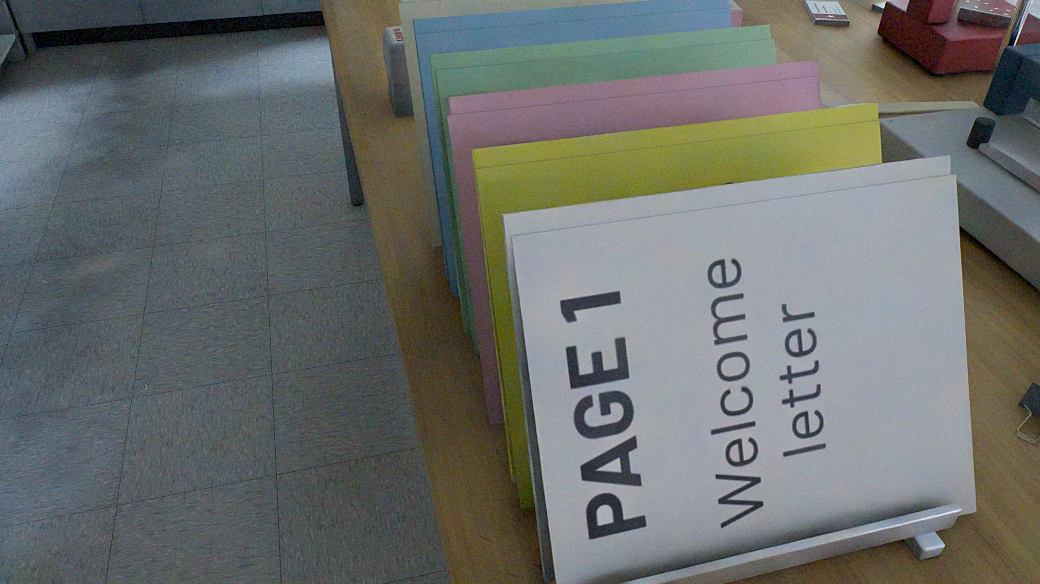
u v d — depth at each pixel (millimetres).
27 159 2692
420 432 593
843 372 499
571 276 453
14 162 2675
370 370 1937
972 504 529
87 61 3319
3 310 2089
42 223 2401
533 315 450
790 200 480
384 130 957
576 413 461
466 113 559
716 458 485
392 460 1725
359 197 2476
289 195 2542
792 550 484
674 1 718
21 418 1802
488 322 575
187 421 1803
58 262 2252
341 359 1966
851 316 497
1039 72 847
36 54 3367
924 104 1022
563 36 698
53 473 1685
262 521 1601
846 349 498
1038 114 878
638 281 463
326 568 1522
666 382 473
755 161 542
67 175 2616
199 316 2082
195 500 1638
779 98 610
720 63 665
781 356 489
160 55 3378
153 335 2023
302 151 2762
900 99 1044
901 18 1145
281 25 3622
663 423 475
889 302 502
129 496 1643
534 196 510
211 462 1714
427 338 672
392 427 1798
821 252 488
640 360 468
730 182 539
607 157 518
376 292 2170
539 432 457
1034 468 574
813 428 498
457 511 538
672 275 467
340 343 2010
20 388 1874
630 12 710
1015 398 628
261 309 2108
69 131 2848
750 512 493
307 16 3628
